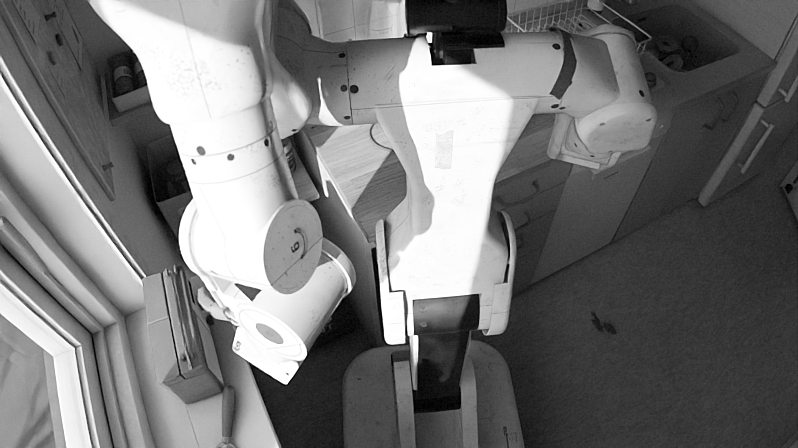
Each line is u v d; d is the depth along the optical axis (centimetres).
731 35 173.9
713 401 177.2
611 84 59.8
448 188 67.5
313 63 55.2
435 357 101.4
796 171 233.6
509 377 150.4
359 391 148.3
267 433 81.7
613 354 191.9
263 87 33.5
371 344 188.2
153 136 141.5
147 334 92.8
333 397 184.8
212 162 34.3
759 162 230.0
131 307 94.2
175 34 29.4
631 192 183.0
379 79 56.1
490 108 59.0
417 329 88.6
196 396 82.8
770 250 219.2
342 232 149.4
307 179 151.4
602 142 66.9
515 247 79.3
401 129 60.2
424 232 73.2
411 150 62.5
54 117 71.2
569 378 186.8
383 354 155.4
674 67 173.6
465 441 121.2
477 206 70.4
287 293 40.2
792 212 233.1
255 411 84.0
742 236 224.7
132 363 88.0
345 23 144.5
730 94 164.6
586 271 215.7
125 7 27.8
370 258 132.9
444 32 58.6
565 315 203.3
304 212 41.0
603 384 184.7
